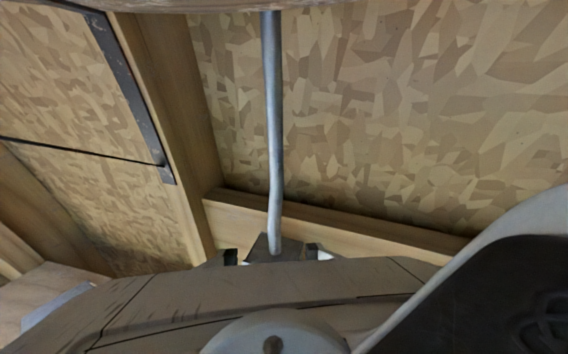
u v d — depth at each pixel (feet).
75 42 1.057
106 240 2.210
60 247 2.126
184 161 0.899
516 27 0.585
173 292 0.332
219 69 0.881
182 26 0.809
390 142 0.803
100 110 1.246
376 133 0.803
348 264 0.397
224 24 0.789
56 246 2.100
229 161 1.129
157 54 0.727
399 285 0.336
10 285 1.831
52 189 1.941
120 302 0.322
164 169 0.873
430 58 0.651
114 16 0.612
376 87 0.727
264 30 0.510
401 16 0.627
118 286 0.361
